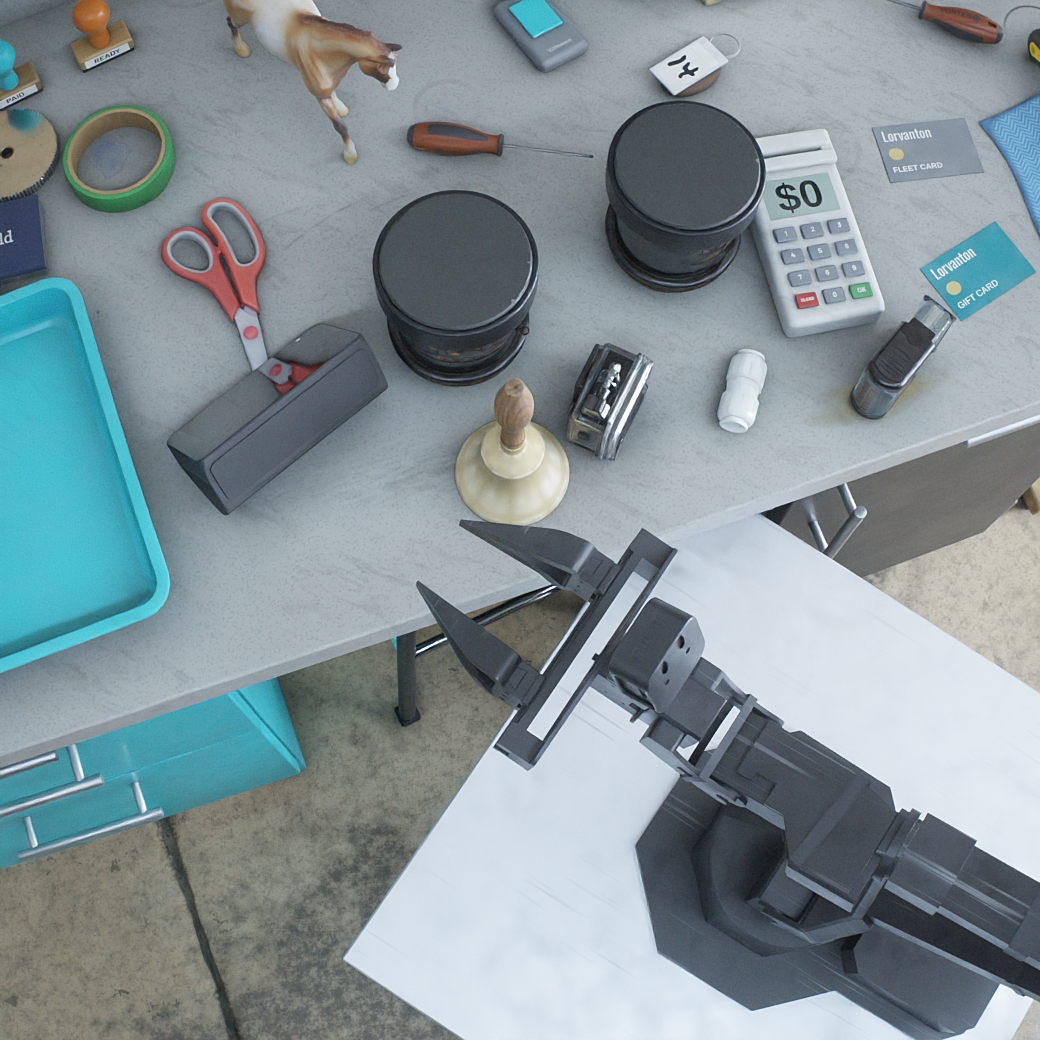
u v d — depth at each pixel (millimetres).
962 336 1140
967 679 1170
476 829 1131
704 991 1095
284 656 1057
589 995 1094
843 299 1111
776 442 1111
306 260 1150
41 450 1098
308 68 1082
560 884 1119
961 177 1185
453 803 1136
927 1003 1041
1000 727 1159
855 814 819
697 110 1061
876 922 952
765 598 1188
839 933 963
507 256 1022
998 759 1151
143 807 1543
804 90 1206
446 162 1178
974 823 1135
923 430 1116
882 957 1052
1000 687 1169
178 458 1068
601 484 1099
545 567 888
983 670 1173
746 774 838
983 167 1188
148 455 1100
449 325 1006
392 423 1111
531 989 1094
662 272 1116
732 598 1188
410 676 1783
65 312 1125
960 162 1188
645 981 1097
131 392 1115
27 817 1536
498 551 1083
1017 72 1220
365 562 1079
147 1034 1817
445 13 1223
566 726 1156
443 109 1194
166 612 1065
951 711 1162
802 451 1109
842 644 1178
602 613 856
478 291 1014
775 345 1135
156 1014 1826
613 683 831
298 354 1081
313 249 1153
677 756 832
